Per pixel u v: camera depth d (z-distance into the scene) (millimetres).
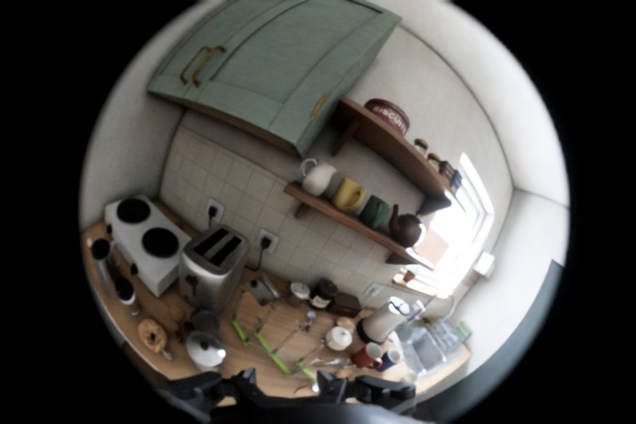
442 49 321
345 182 451
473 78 344
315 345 407
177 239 362
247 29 141
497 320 425
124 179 211
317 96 226
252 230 594
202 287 264
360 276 700
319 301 572
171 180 489
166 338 125
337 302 602
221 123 470
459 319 843
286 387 210
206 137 476
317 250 640
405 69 450
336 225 618
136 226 237
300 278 673
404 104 508
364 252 664
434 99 499
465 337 587
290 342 378
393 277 738
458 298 950
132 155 219
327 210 390
